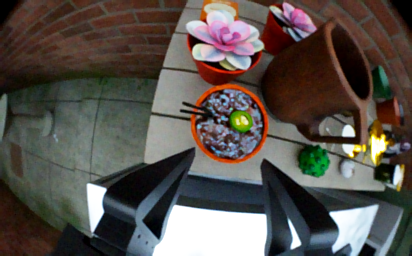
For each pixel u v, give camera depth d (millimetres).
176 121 245
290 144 262
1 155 761
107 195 53
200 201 258
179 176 102
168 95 241
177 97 242
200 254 228
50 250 642
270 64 181
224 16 144
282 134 260
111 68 758
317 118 163
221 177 872
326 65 90
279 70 159
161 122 244
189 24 144
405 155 394
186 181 757
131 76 907
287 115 188
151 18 351
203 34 145
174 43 233
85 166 947
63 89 873
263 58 247
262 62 247
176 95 242
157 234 83
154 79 945
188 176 797
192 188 762
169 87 240
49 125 834
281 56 154
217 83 228
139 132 964
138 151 973
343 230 259
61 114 893
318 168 209
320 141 159
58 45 362
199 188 764
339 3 109
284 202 70
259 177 263
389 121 227
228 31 142
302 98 146
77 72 753
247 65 156
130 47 539
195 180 760
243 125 163
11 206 627
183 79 240
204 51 149
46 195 921
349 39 80
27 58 309
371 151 182
